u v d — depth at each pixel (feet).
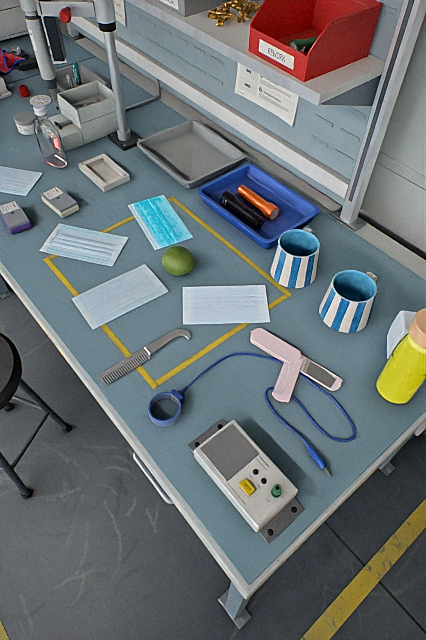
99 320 3.026
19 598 4.290
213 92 4.217
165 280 3.261
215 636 4.133
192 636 4.130
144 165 4.093
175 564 4.470
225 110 4.110
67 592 4.321
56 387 5.620
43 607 4.249
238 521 2.289
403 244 3.854
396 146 3.451
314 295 3.196
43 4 3.428
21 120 4.258
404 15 2.556
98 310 3.077
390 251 3.486
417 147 3.327
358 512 4.787
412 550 4.581
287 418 2.628
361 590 4.362
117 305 3.100
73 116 4.139
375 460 2.498
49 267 3.320
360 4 2.734
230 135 4.424
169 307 3.112
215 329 3.005
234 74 3.892
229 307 3.110
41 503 4.796
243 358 2.871
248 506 2.230
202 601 4.290
